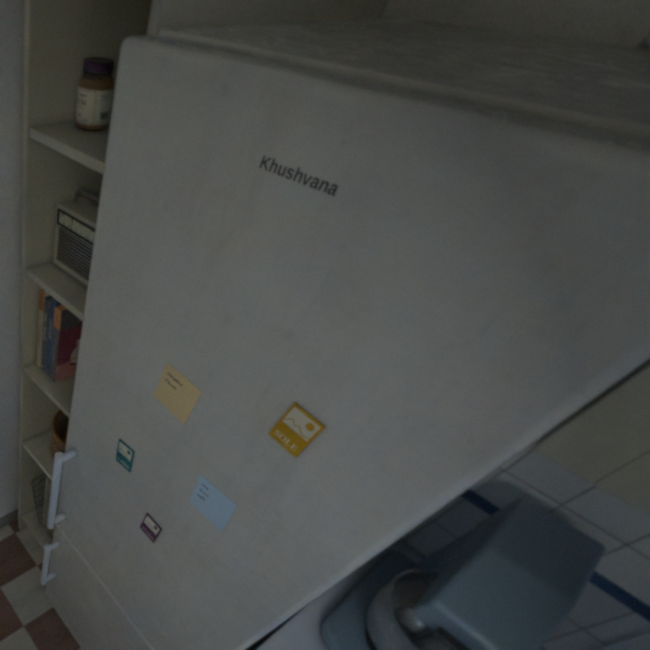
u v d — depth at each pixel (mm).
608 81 410
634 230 283
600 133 299
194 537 816
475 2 696
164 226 593
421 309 393
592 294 308
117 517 1042
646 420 510
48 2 764
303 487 572
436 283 377
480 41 574
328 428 511
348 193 404
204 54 469
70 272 1086
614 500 780
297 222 451
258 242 493
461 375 388
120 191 634
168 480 813
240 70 441
